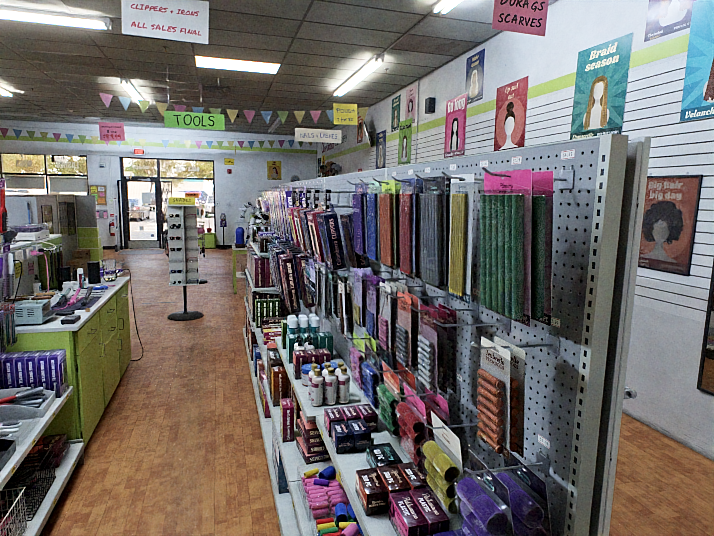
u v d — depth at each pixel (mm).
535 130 4931
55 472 2669
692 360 3331
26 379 2692
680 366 3419
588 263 931
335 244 2065
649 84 3612
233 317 6670
